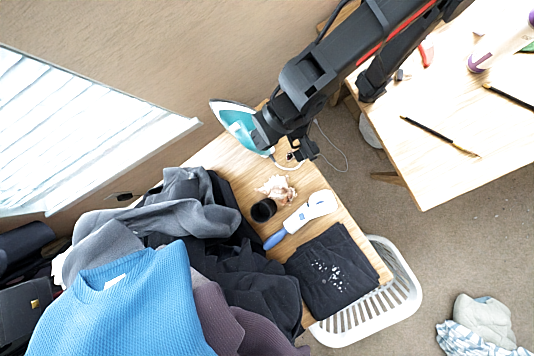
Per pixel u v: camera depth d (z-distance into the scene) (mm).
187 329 344
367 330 985
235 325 394
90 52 448
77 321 367
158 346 333
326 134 1418
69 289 420
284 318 558
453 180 604
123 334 348
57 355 336
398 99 633
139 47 491
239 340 396
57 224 1259
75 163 841
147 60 532
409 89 628
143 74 566
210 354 342
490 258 1237
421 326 1300
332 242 653
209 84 741
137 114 764
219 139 760
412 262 1313
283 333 550
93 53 453
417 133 623
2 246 848
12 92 489
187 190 632
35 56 406
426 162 617
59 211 1030
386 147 639
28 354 349
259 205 724
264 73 845
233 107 521
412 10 236
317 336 1022
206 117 945
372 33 247
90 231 492
